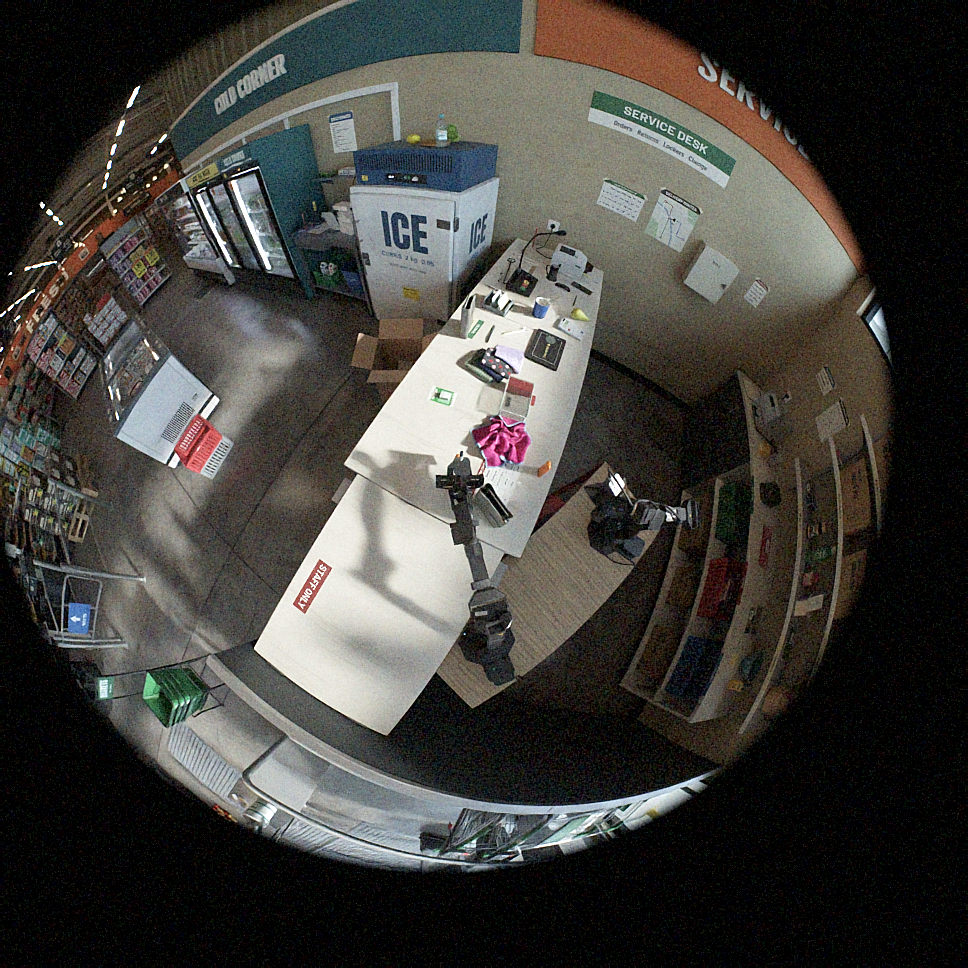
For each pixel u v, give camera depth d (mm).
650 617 1315
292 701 490
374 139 1421
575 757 479
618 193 1111
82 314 2880
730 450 1250
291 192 1729
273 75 714
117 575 979
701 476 1504
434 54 633
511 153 1227
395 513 914
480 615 576
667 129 534
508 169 1348
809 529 416
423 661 676
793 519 632
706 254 982
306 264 2369
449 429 1060
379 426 1064
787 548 593
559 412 1096
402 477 973
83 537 1238
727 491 1198
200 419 1798
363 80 890
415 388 1144
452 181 1123
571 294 1475
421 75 819
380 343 1948
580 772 353
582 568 923
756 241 656
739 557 999
